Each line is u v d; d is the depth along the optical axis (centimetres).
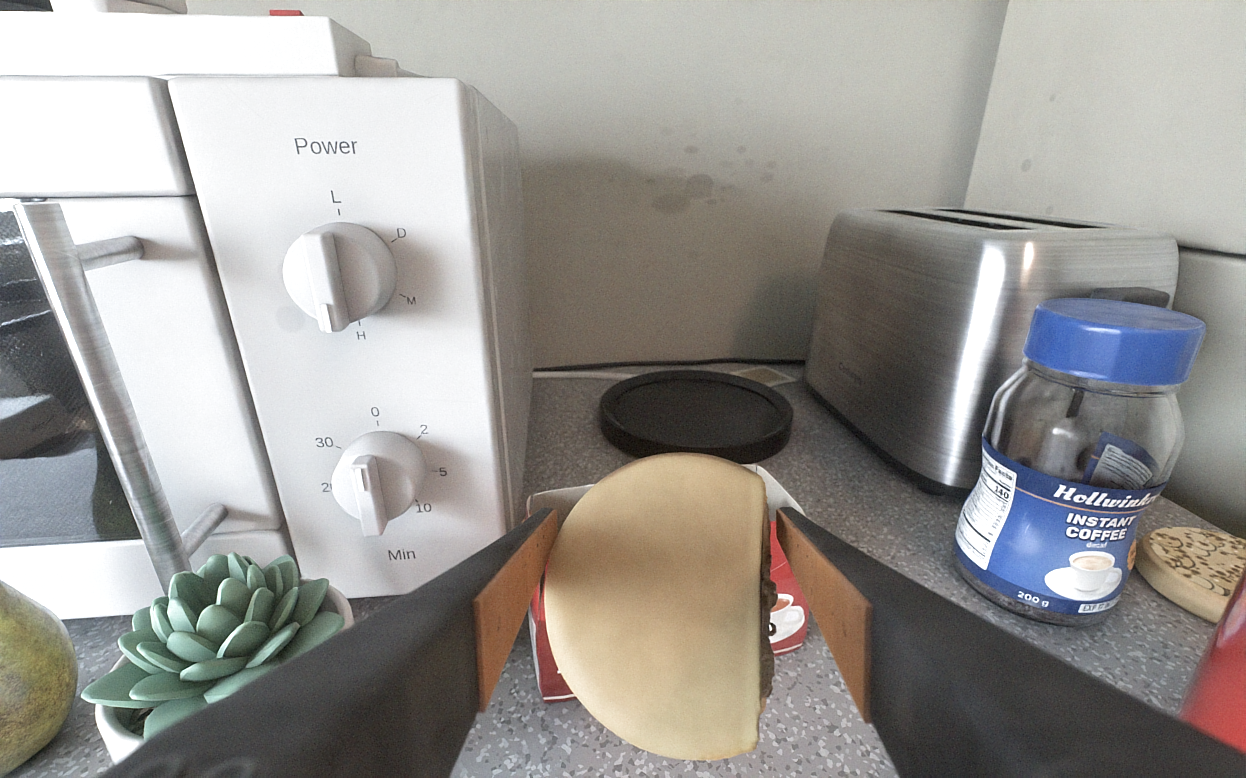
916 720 7.2
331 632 21.0
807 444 50.5
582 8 60.1
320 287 21.4
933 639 7.3
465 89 22.7
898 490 43.5
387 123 22.4
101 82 21.0
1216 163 41.7
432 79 22.1
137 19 25.5
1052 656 6.8
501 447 30.0
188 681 19.1
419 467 27.1
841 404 52.5
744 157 67.3
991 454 31.0
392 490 26.2
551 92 62.8
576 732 25.3
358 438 27.0
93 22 25.4
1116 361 25.8
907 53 64.7
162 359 25.1
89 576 28.9
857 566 10.3
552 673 25.9
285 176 22.8
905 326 42.6
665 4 60.7
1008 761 5.3
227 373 25.6
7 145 21.5
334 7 58.0
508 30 60.2
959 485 40.7
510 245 40.0
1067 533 28.8
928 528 39.0
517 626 11.6
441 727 7.8
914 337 41.7
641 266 71.1
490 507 29.6
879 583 9.4
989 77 66.5
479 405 27.3
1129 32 47.5
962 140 69.0
